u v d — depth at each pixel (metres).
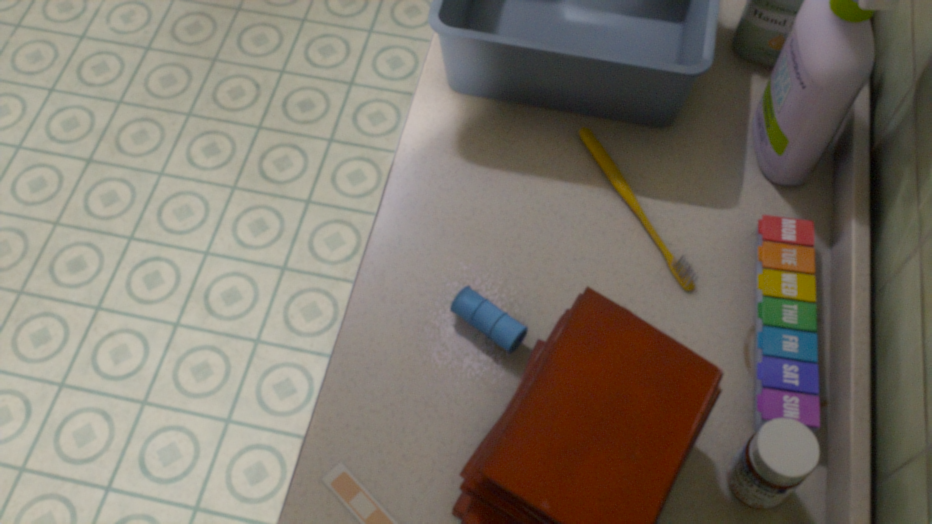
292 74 1.904
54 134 1.823
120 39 1.950
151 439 1.510
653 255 0.767
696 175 0.808
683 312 0.740
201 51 1.934
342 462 0.677
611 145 0.824
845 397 0.664
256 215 1.729
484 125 0.835
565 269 0.760
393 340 0.727
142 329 1.610
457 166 0.812
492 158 0.816
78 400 1.543
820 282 0.755
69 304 1.634
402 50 1.938
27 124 1.835
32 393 1.549
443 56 0.810
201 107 1.859
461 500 0.647
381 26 1.972
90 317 1.621
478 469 0.568
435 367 0.715
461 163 0.813
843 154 0.787
